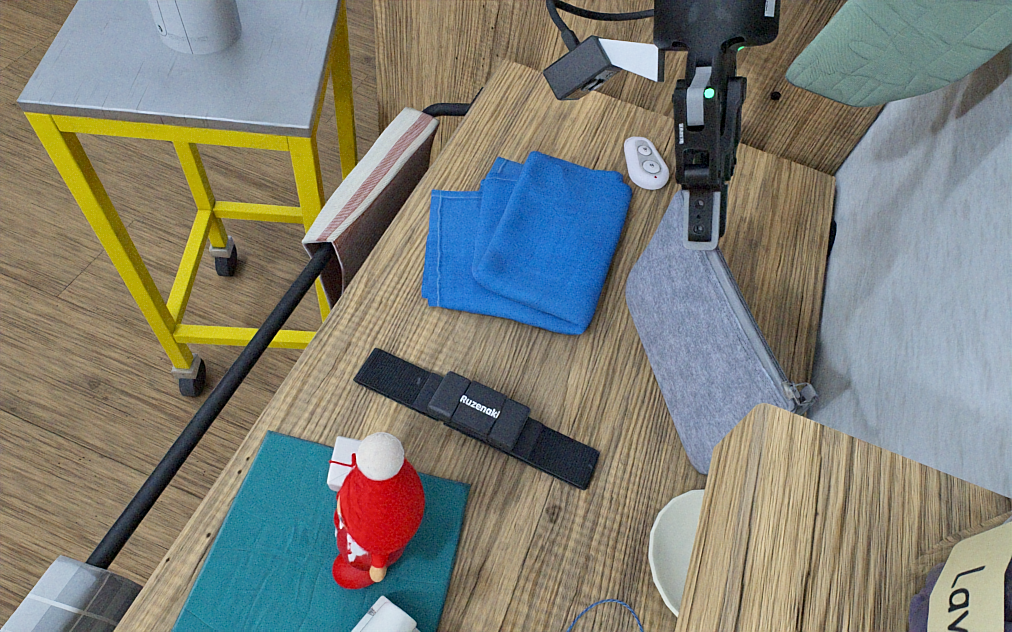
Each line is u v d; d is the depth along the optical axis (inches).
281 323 21.42
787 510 6.41
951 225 17.10
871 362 18.51
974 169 17.06
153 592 15.33
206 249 55.71
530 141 25.70
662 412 19.85
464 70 31.28
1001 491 11.70
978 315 14.42
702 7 14.96
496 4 28.10
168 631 14.94
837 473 6.71
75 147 29.72
